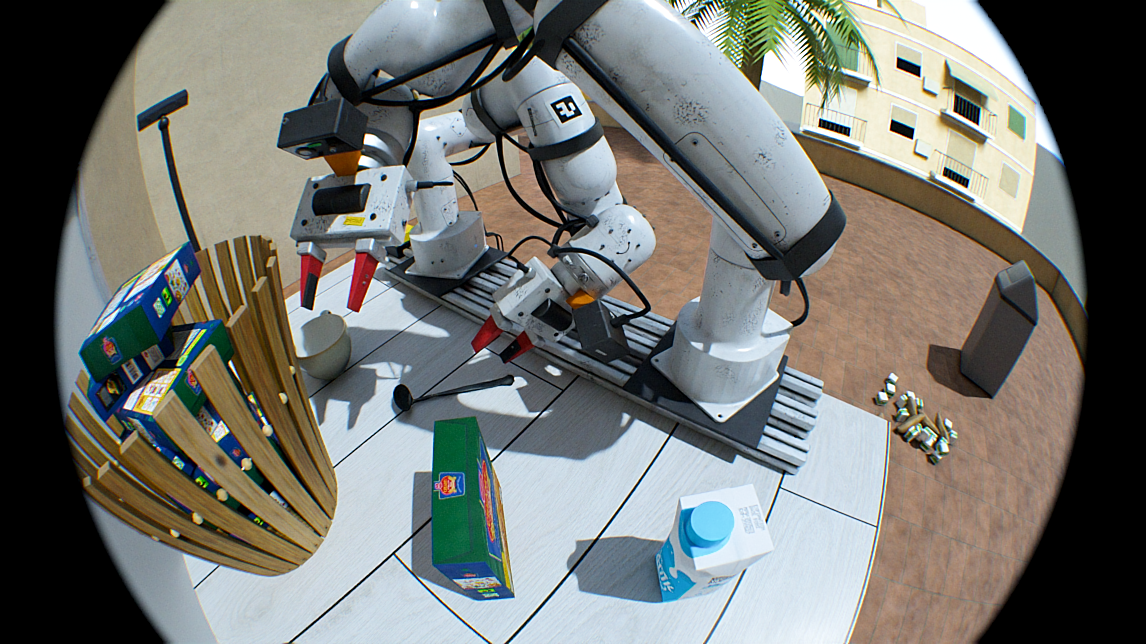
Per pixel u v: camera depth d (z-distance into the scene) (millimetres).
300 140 217
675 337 444
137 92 715
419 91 294
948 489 949
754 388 418
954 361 1556
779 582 276
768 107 179
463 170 3581
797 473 375
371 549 316
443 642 246
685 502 236
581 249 396
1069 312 1572
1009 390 1244
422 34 233
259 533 211
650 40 160
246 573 251
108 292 292
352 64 233
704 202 225
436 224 637
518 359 554
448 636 252
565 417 468
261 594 237
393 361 553
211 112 1396
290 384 264
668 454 418
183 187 1439
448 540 221
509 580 285
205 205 1651
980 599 435
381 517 349
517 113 391
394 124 306
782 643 222
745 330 379
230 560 191
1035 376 1236
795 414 410
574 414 472
